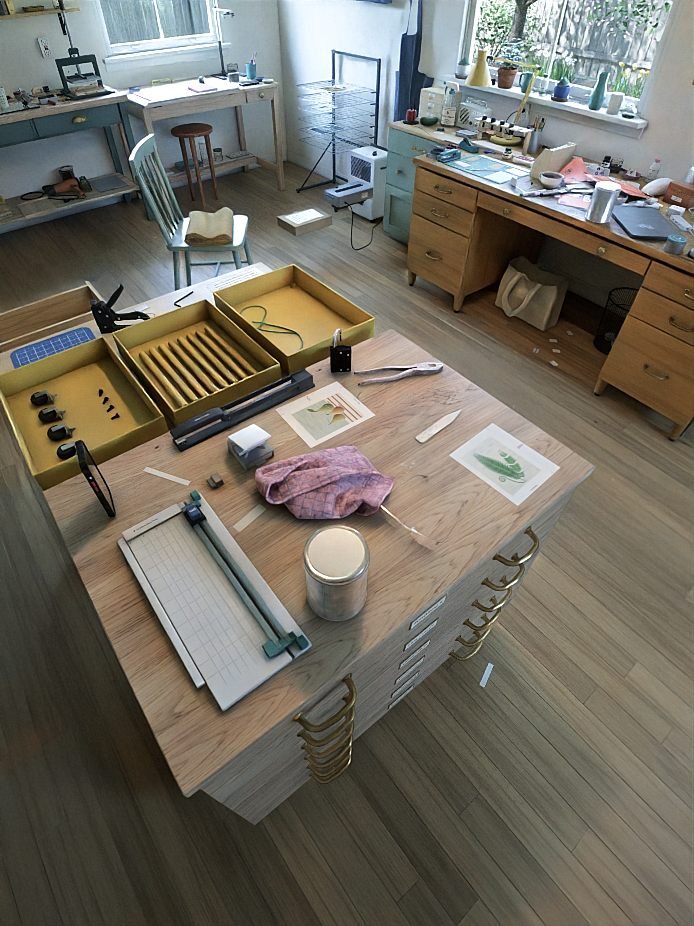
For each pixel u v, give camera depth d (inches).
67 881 45.31
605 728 54.84
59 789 50.61
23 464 82.04
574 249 115.80
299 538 35.46
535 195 86.14
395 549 34.86
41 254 135.66
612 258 78.51
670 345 77.44
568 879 45.60
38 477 40.22
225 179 175.32
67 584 67.06
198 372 52.15
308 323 58.93
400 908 44.33
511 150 103.38
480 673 59.23
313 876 46.01
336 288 121.52
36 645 61.21
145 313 57.60
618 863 46.35
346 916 43.94
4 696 56.92
